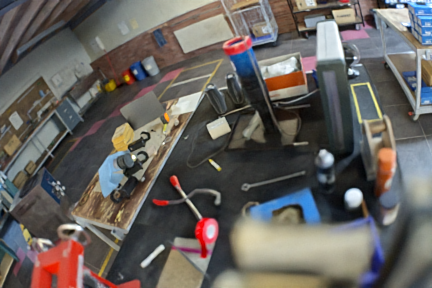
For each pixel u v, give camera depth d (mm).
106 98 6713
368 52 2876
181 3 5035
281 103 1418
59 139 5343
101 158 3776
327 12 4051
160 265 909
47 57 5536
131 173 1470
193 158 1373
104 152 3895
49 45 5558
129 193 1328
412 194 162
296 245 217
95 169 3582
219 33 5109
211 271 809
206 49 5599
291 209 822
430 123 1562
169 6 5159
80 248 675
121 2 5326
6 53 3297
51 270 623
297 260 223
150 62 5896
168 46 5821
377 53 2763
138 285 847
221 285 227
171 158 1464
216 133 1409
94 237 2374
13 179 4274
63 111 5490
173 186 1263
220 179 1162
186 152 1445
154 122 1922
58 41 5842
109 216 1270
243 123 1397
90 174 3536
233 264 799
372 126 755
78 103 6600
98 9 5562
